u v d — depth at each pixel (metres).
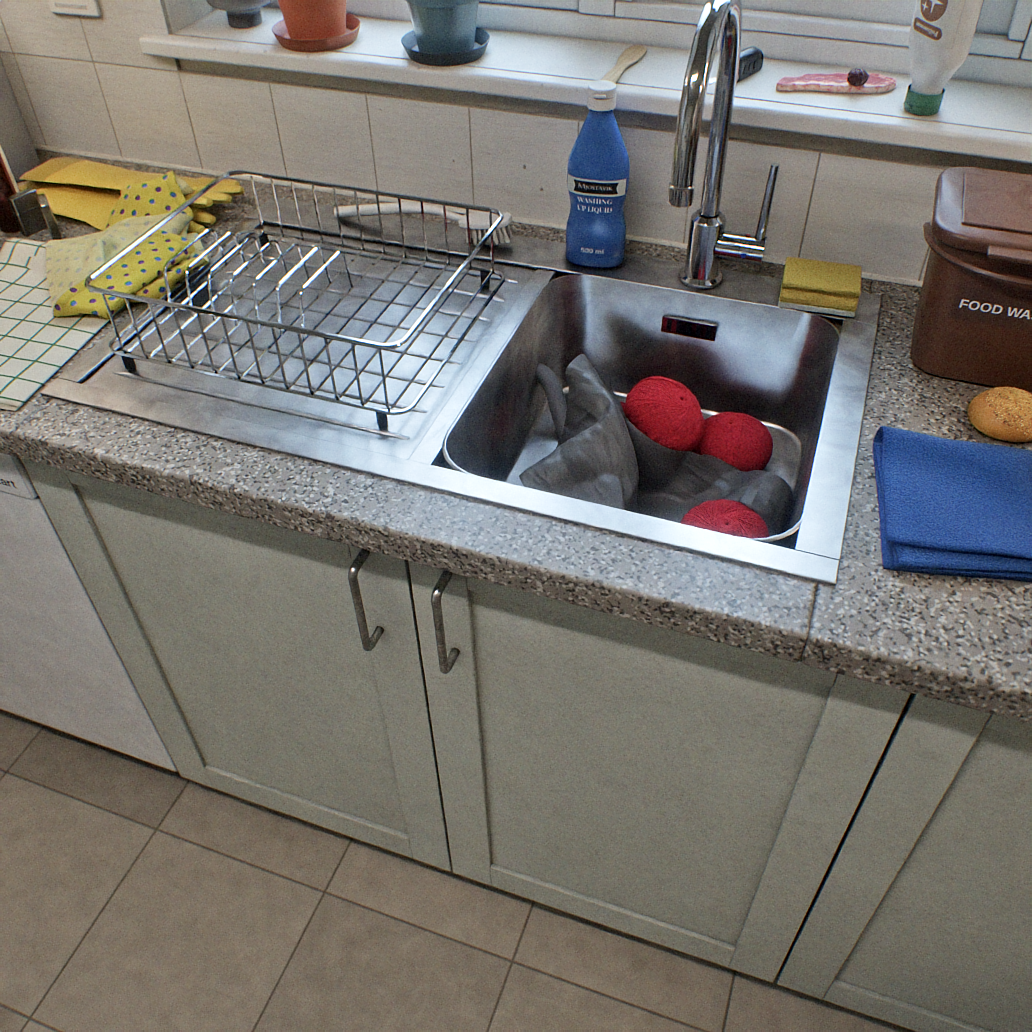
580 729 1.084
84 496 1.119
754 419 1.160
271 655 1.219
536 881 1.391
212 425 0.994
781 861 1.113
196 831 1.633
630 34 1.243
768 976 1.333
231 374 1.069
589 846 1.269
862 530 0.875
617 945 1.485
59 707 1.579
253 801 1.556
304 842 1.617
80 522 1.148
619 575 0.839
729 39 0.972
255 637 1.202
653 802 1.136
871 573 0.836
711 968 1.457
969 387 1.029
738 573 0.839
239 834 1.629
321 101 1.299
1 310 1.162
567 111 1.198
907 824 0.979
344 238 1.292
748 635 0.809
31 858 1.600
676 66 1.186
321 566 1.045
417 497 0.916
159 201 1.266
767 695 0.928
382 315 1.151
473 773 1.228
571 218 1.181
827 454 0.946
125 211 1.269
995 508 0.876
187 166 1.452
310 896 1.549
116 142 1.468
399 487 0.927
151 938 1.502
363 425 0.999
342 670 1.181
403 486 0.927
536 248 1.252
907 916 1.113
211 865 1.589
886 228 1.149
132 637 1.307
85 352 1.103
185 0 1.324
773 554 0.849
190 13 1.339
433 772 1.265
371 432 0.990
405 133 1.288
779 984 1.339
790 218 1.183
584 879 1.341
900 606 0.809
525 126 1.222
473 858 1.406
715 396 1.251
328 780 1.415
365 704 1.219
